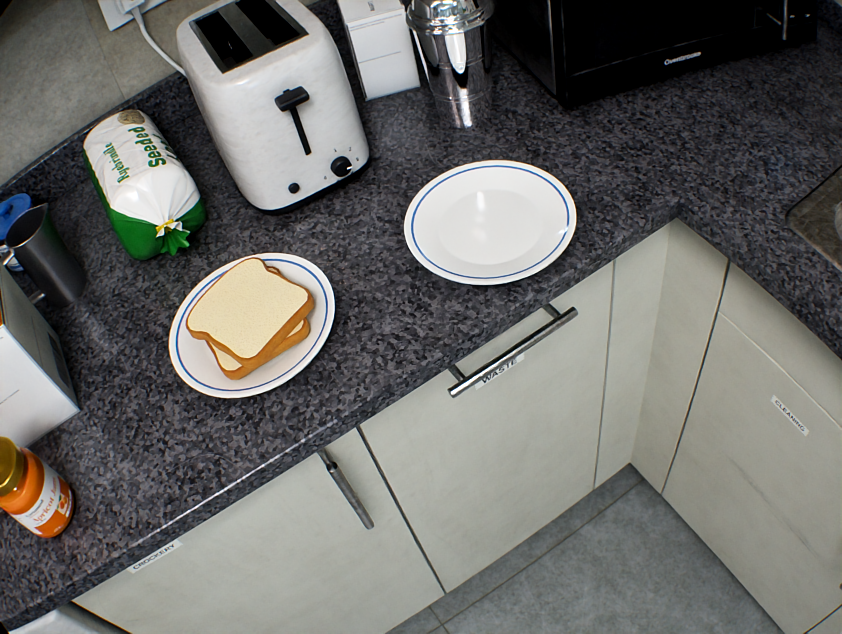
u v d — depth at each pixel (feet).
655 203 2.459
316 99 2.422
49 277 2.503
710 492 3.738
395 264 2.474
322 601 3.300
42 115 2.854
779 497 3.066
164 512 2.022
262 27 2.828
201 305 2.344
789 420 2.714
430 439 2.814
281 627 3.258
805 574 3.111
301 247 2.602
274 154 2.488
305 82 2.358
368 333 2.312
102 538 1.989
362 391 2.180
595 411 3.625
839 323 2.026
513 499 3.781
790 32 2.836
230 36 2.674
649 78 2.813
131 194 2.438
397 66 3.000
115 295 2.627
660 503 4.741
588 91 2.758
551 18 2.530
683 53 2.765
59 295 2.589
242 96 2.287
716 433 3.357
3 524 2.055
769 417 2.849
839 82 2.782
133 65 3.002
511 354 2.455
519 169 2.598
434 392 2.601
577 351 3.050
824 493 2.679
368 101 3.102
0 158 2.831
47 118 2.884
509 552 4.726
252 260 2.431
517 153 2.728
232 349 2.203
